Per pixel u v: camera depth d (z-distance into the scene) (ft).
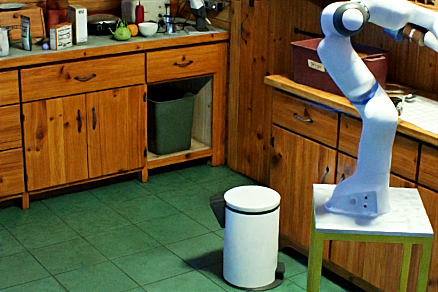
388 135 8.138
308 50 12.115
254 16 15.571
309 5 14.190
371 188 8.492
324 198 8.981
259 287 12.193
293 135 12.579
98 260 13.002
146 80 15.626
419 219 8.470
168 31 15.853
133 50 15.190
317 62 12.028
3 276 12.360
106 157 15.556
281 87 12.544
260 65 15.686
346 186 8.605
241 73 16.255
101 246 13.494
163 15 16.637
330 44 8.078
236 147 16.856
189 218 14.687
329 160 11.969
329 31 8.196
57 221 14.397
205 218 14.704
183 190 15.962
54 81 14.447
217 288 12.230
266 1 15.181
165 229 14.210
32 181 14.742
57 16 15.377
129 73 15.336
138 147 15.932
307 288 9.752
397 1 8.133
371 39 13.092
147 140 16.851
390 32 11.460
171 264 12.947
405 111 11.167
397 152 10.774
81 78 14.671
